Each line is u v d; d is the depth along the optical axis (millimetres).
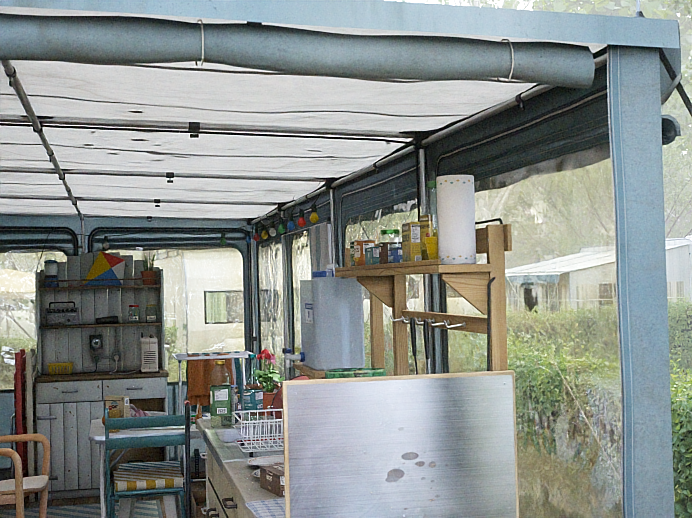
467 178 2742
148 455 7821
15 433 7589
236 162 4129
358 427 2615
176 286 18221
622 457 2047
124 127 3473
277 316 18090
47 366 7688
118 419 5069
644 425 2052
